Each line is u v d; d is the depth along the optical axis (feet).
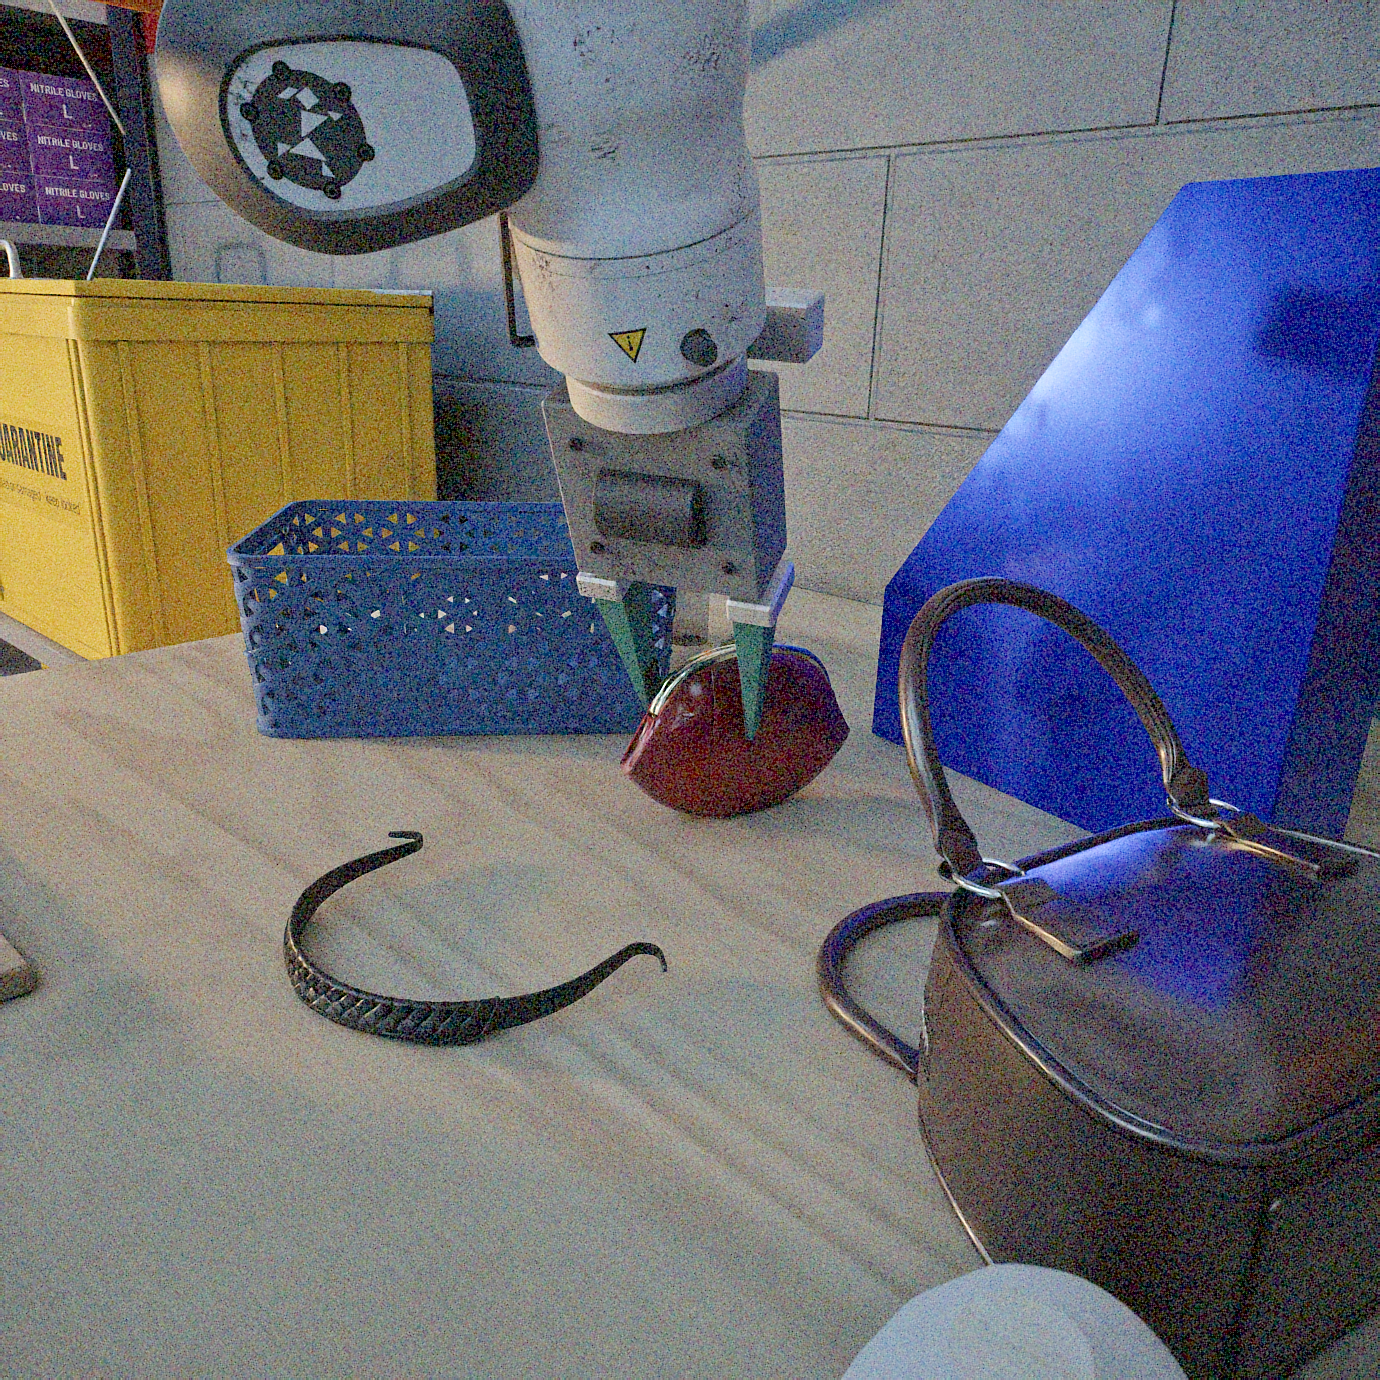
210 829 1.845
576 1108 1.230
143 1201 1.086
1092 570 1.851
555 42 1.038
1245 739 1.676
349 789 2.013
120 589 3.552
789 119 3.300
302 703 2.221
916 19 2.974
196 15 1.006
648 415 1.343
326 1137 1.176
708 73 1.088
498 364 4.432
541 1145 1.174
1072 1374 0.566
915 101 3.025
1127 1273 0.863
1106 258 2.776
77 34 5.832
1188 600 1.717
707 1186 1.126
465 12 0.998
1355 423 1.481
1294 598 1.583
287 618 2.152
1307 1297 0.891
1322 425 1.516
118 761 2.101
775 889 1.712
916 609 2.200
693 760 1.842
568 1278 1.015
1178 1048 0.915
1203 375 1.643
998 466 1.979
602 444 1.458
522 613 2.201
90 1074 1.259
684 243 1.179
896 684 2.280
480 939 1.551
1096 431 1.805
